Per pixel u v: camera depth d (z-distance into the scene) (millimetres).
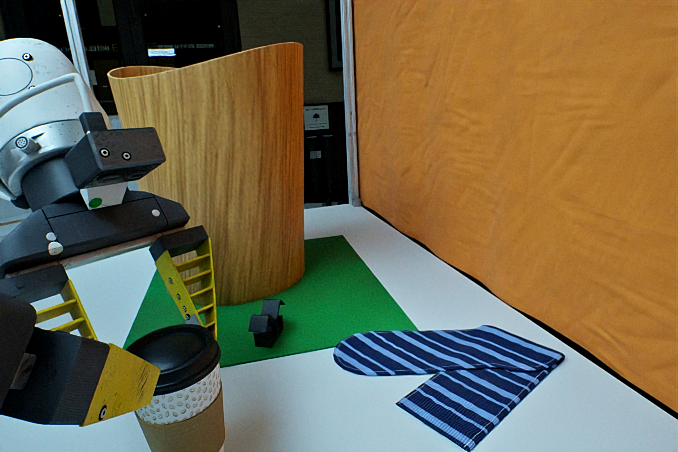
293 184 569
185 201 508
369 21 843
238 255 539
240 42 3798
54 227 269
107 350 134
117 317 550
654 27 323
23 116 278
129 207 309
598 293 411
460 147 593
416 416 355
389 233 817
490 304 536
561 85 415
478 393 378
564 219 437
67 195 279
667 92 320
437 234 687
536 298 492
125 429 360
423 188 726
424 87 675
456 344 451
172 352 276
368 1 834
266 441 341
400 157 782
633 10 338
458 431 337
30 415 118
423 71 671
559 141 428
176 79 454
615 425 338
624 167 365
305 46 3931
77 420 124
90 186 263
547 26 418
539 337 461
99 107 352
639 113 345
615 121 368
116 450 339
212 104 468
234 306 559
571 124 411
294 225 589
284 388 402
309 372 423
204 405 277
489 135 536
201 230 349
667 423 336
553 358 413
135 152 253
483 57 525
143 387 182
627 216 368
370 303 549
